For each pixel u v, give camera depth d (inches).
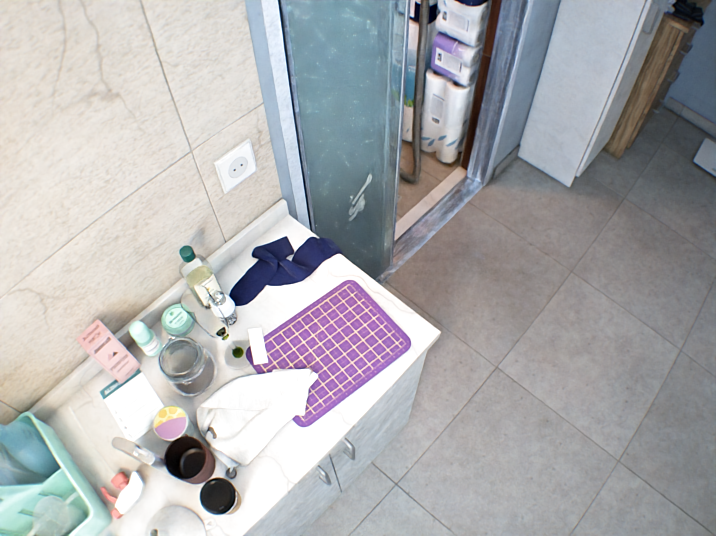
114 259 36.33
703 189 96.11
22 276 30.23
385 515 65.07
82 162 29.33
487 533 63.19
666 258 86.67
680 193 95.40
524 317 80.98
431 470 68.29
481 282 84.74
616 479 66.04
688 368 74.77
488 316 81.25
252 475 36.55
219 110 35.86
